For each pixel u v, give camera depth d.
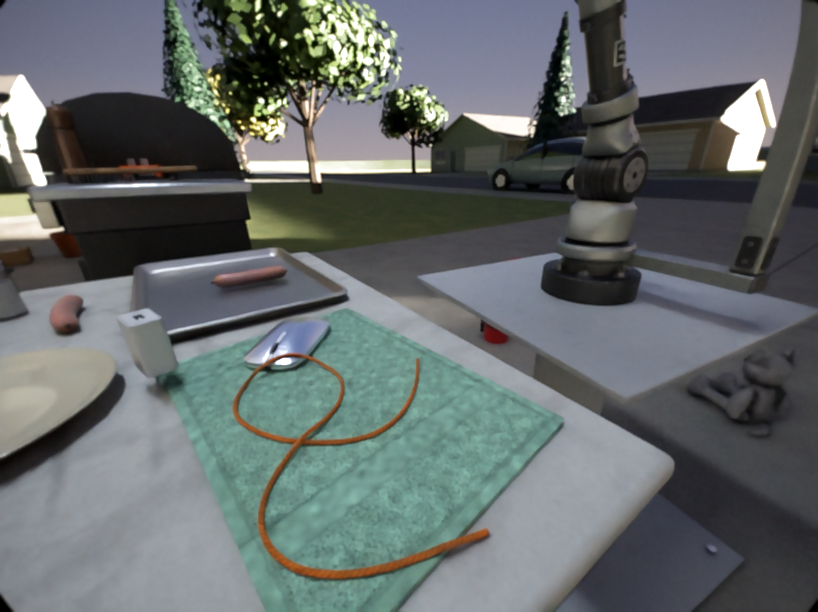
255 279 0.593
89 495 0.223
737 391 1.196
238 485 0.222
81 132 0.923
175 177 0.972
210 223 1.150
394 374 0.334
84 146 0.935
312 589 0.168
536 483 0.225
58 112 0.787
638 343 0.487
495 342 1.781
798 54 0.391
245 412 0.287
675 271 0.551
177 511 0.212
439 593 0.169
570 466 0.237
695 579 0.765
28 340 0.425
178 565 0.184
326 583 0.170
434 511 0.203
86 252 1.003
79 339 0.426
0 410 0.292
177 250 1.119
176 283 0.618
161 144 1.020
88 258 1.009
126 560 0.186
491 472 0.227
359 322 0.447
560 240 0.667
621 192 0.573
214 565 0.183
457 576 0.176
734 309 0.590
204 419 0.281
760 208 0.453
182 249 1.126
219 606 0.166
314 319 0.411
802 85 0.395
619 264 0.629
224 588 0.173
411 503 0.208
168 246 1.103
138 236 1.055
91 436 0.272
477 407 0.287
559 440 0.259
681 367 0.430
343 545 0.186
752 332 0.512
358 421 0.274
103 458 0.252
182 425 0.282
